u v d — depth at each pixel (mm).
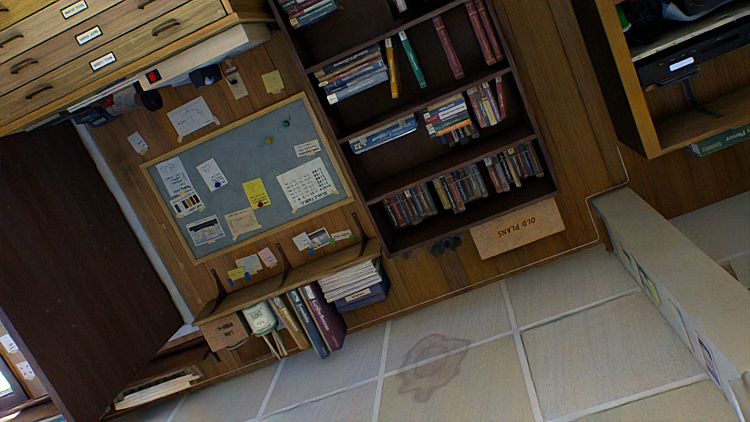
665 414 1739
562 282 2698
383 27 2659
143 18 2073
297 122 2826
